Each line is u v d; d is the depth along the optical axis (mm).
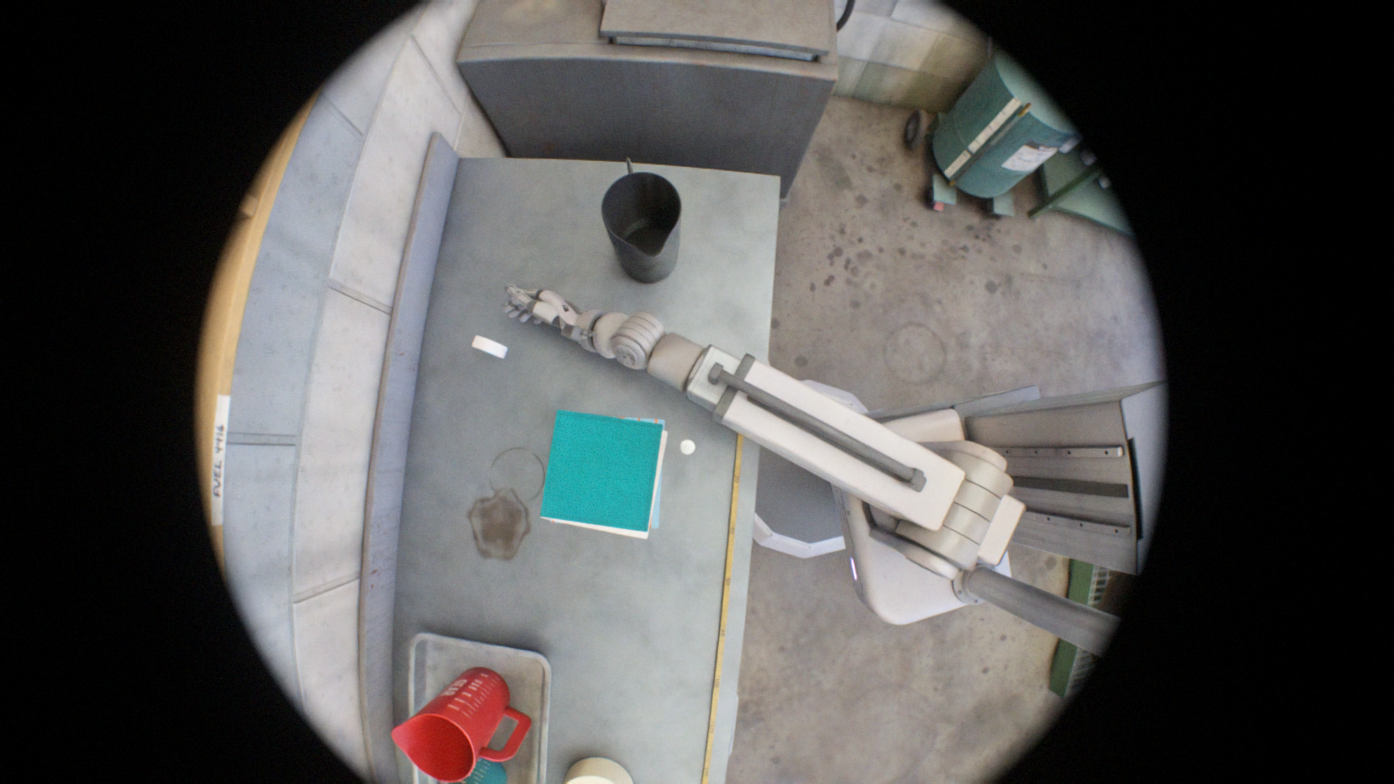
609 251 765
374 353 650
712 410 616
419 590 718
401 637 711
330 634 571
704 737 697
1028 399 717
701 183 775
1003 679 1553
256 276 413
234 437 409
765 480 1370
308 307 505
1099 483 452
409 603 716
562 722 700
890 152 1730
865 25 1362
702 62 692
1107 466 439
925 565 526
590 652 710
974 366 1656
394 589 715
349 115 502
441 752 585
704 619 714
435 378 747
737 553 723
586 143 939
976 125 1312
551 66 715
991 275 1686
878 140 1734
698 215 770
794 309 1674
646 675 707
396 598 716
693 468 734
